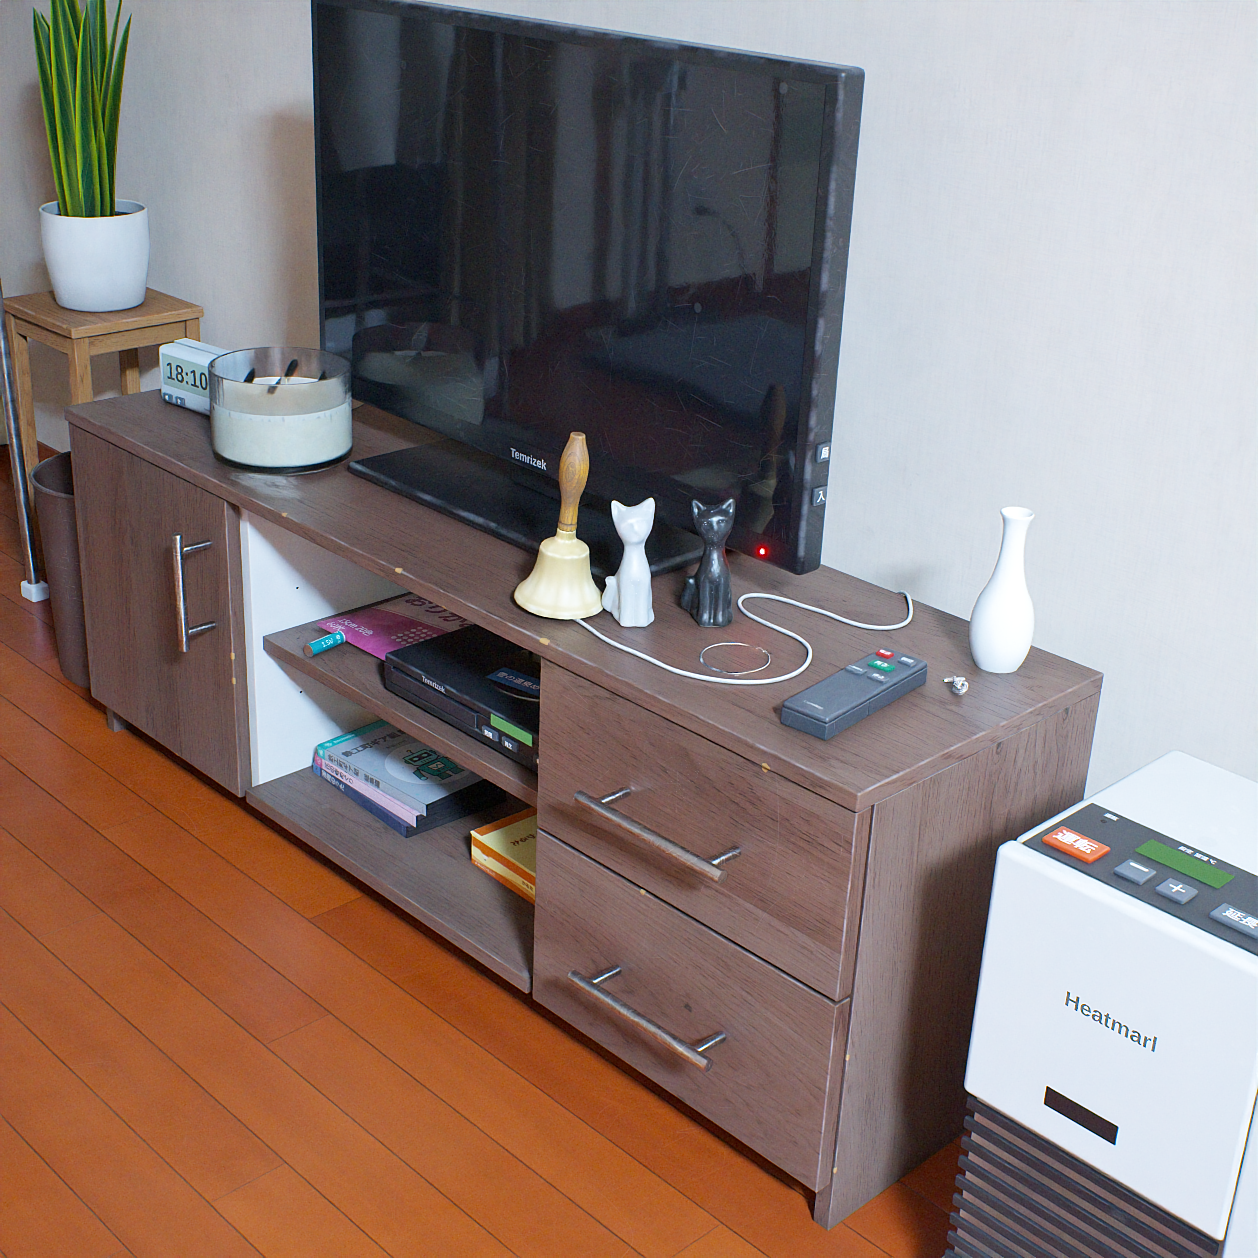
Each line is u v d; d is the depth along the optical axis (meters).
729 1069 1.535
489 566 1.717
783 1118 1.500
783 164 1.494
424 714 1.828
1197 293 1.511
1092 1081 1.269
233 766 2.043
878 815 1.368
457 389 1.887
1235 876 1.248
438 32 1.766
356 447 2.024
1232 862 1.269
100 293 2.536
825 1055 1.442
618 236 1.656
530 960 1.755
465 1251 1.487
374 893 1.976
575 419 1.764
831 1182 1.507
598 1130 1.632
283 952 1.867
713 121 1.537
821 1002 1.430
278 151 2.424
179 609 1.950
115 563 2.128
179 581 1.937
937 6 1.623
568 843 1.620
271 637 1.983
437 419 1.926
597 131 1.641
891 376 1.767
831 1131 1.478
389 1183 1.558
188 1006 1.776
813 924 1.414
